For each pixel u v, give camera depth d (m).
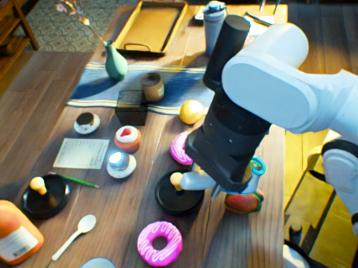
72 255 0.856
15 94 2.449
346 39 2.371
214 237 0.839
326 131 1.905
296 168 1.781
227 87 0.407
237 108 0.439
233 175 0.520
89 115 1.101
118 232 0.879
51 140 1.110
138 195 0.940
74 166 1.031
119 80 1.239
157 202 0.890
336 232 1.378
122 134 0.994
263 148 0.986
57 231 0.903
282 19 1.364
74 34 2.843
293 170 1.776
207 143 0.524
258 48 0.391
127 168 0.965
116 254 0.843
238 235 0.834
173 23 1.432
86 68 1.316
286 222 1.386
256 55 0.378
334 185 1.199
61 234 0.896
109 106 1.173
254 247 0.811
